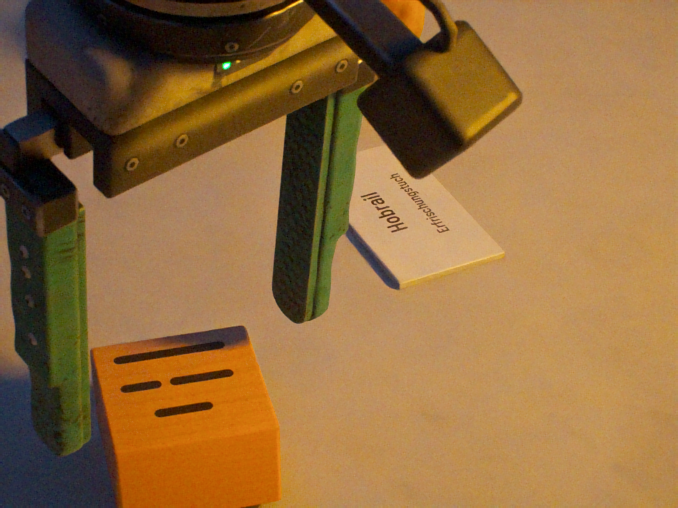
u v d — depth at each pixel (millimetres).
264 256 673
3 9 827
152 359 568
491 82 388
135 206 699
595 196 706
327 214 528
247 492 556
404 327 640
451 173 718
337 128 504
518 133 742
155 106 427
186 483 548
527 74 781
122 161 433
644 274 665
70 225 451
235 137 458
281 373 619
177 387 558
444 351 629
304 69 459
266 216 694
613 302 651
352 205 694
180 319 643
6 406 604
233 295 654
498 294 655
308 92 467
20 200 443
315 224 529
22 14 823
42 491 571
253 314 645
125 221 691
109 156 429
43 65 435
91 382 614
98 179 438
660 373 619
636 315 645
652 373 619
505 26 815
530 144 736
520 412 603
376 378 617
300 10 423
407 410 604
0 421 598
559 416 601
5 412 602
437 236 678
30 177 444
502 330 638
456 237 678
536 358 626
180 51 416
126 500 546
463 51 387
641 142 737
